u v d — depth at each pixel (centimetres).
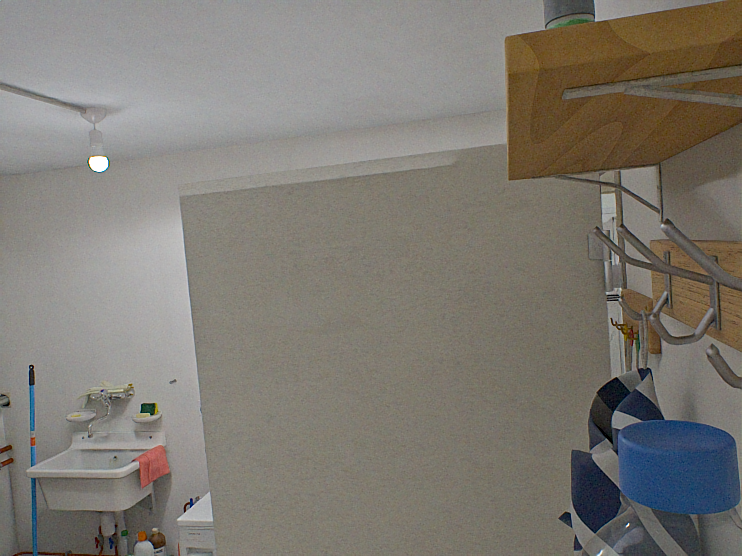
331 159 283.6
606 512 64.0
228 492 131.1
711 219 58.1
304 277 122.3
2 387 338.3
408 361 118.2
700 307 57.6
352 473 123.2
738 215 51.3
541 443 112.9
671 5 66.2
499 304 112.7
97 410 325.0
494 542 116.8
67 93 186.4
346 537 124.8
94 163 207.1
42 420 333.8
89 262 318.6
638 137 51.8
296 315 123.5
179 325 309.3
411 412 118.9
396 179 115.8
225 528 132.1
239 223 125.1
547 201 109.0
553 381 111.4
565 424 111.5
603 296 107.9
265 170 291.6
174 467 316.9
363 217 118.1
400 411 119.5
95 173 313.4
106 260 316.1
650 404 68.0
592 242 107.3
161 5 129.1
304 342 123.5
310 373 123.8
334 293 121.0
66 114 210.9
